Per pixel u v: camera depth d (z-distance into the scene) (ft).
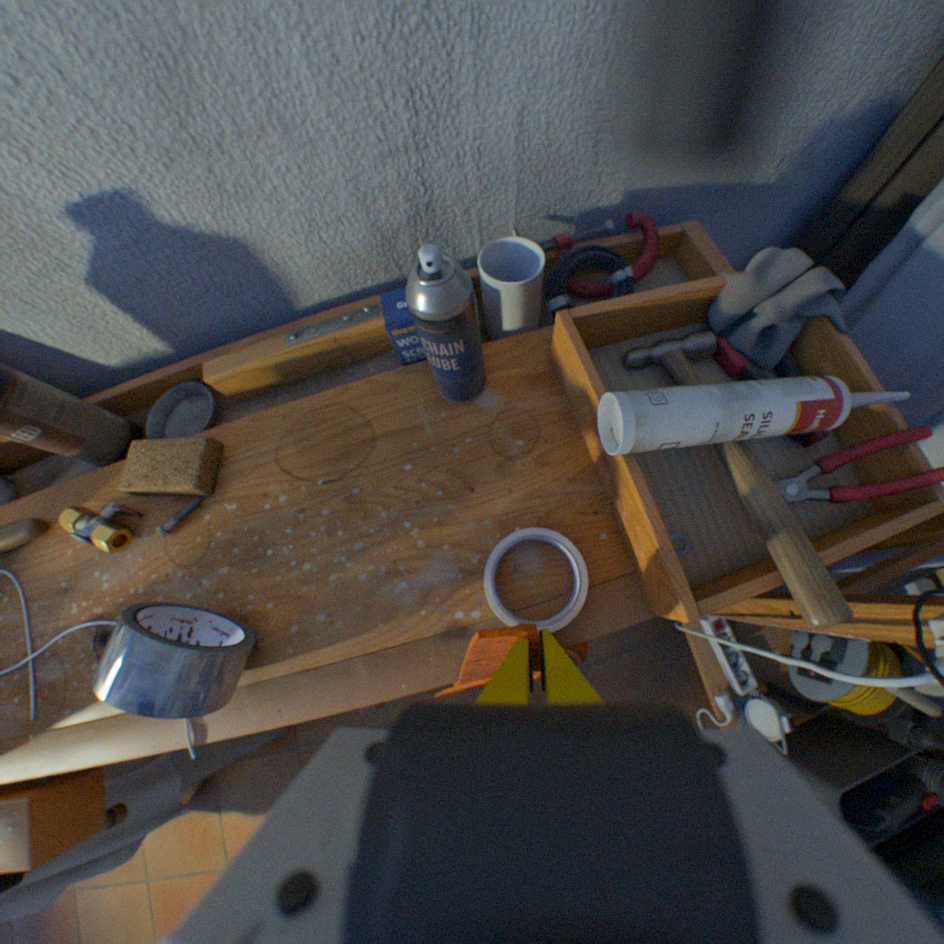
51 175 0.777
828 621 0.685
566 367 1.154
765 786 0.193
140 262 1.079
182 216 1.000
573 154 1.194
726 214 1.633
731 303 1.110
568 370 1.144
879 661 2.043
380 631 1.049
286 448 1.248
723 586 0.874
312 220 1.162
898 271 1.228
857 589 1.574
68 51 0.590
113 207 0.907
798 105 1.163
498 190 1.261
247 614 1.079
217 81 0.748
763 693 2.504
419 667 1.013
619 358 1.261
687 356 1.201
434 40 0.806
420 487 1.179
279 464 1.231
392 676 1.009
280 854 0.167
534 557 1.094
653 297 1.088
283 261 1.271
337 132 0.944
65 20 0.546
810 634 2.397
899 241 1.233
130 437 1.401
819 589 0.717
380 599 1.077
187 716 0.767
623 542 1.093
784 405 0.822
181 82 0.721
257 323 1.494
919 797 1.609
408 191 1.174
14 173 0.737
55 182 0.795
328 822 0.189
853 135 1.315
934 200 1.084
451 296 0.813
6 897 1.283
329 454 1.232
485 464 1.192
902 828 1.666
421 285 0.797
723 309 1.130
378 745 0.252
